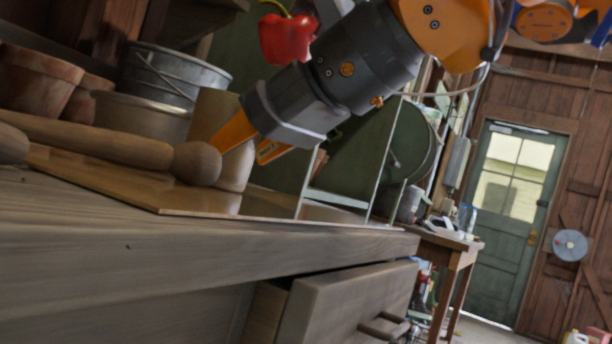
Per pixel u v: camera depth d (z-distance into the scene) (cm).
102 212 24.0
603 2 73.2
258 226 35.9
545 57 533.0
